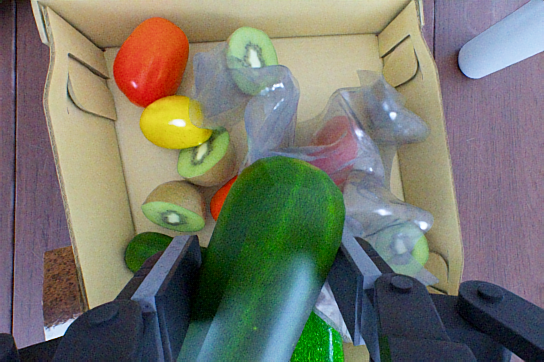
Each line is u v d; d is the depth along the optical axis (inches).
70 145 7.70
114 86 9.82
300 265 2.78
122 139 9.88
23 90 9.33
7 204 9.25
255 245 2.69
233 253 2.80
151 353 2.30
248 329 2.96
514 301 2.24
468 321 2.29
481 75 12.60
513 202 13.84
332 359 7.81
